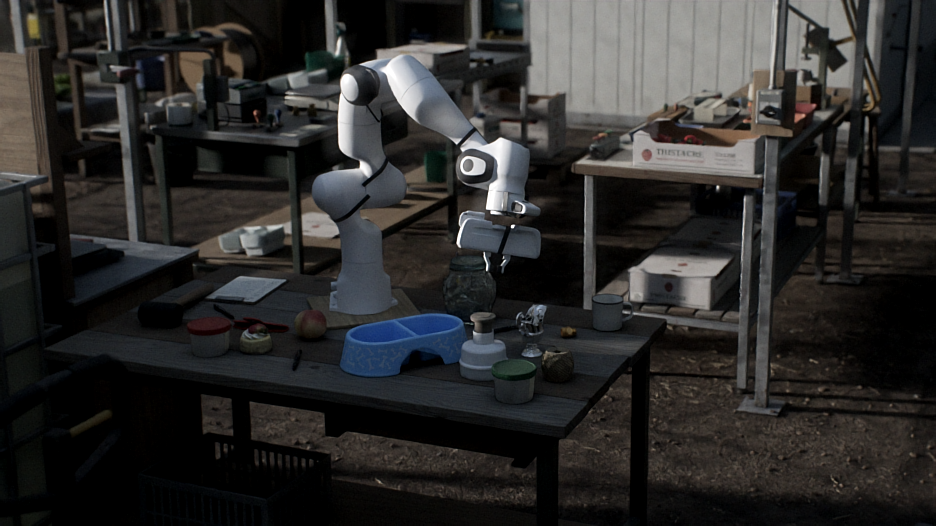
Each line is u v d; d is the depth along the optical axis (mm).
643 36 10343
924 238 7672
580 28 10505
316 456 3932
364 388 3374
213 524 3746
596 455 4952
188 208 8286
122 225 7923
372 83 3580
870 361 5862
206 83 6003
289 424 5223
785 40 4999
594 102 10611
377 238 3850
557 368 3389
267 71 13220
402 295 4033
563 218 8077
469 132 3580
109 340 3707
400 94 3544
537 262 7233
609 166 5427
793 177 7414
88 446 3730
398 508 3981
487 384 3398
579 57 10565
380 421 3373
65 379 2270
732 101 6660
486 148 3448
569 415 3214
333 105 6457
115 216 8111
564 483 4736
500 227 3421
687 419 5262
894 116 10738
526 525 3881
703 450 4997
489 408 3254
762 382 5331
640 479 3945
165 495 3920
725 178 5268
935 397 5491
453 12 12488
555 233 7763
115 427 2418
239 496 3685
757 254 6272
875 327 6265
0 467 3677
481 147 3459
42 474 3825
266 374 3466
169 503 3790
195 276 6999
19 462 3738
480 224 3425
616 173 5421
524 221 8011
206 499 4017
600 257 7315
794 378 5671
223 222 7989
